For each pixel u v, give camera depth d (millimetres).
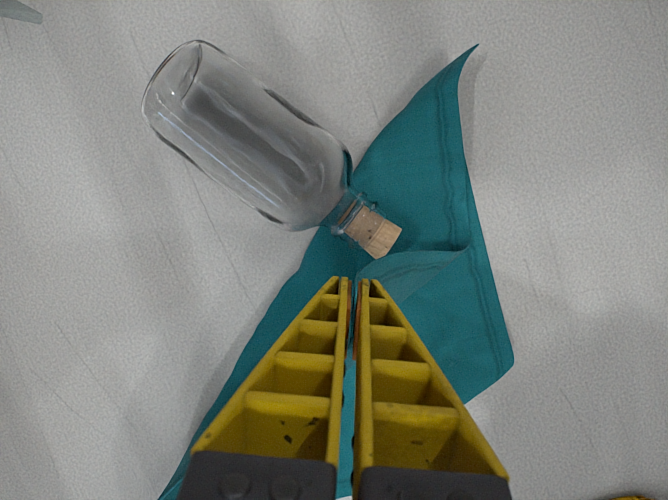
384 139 200
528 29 200
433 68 203
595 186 206
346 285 134
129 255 216
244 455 78
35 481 231
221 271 216
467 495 73
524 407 219
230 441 89
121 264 217
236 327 219
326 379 105
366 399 92
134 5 204
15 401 226
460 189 202
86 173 213
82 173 213
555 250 210
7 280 220
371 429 85
